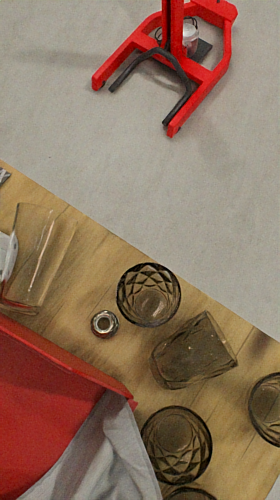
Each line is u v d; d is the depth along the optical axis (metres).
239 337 0.576
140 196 1.717
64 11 2.039
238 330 0.579
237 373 0.562
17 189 0.659
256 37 1.945
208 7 1.892
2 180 0.662
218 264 1.615
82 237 0.630
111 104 1.860
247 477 0.523
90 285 0.607
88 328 0.588
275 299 1.565
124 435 0.459
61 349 0.553
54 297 0.603
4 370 0.570
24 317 0.596
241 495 0.516
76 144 1.804
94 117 1.843
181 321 0.586
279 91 1.848
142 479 0.439
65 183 1.748
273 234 1.644
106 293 0.602
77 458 0.522
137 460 0.445
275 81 1.865
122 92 1.878
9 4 2.069
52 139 1.816
